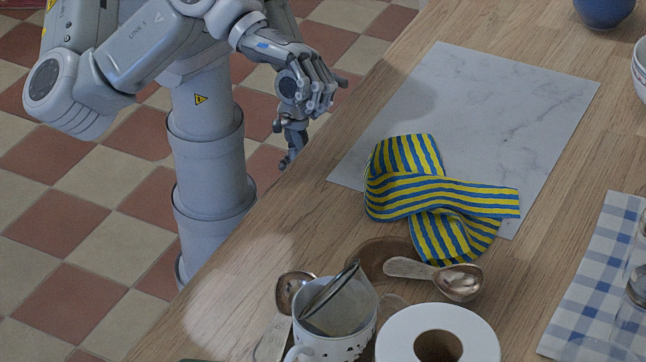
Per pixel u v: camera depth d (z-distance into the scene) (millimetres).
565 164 1364
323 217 1299
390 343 850
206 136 1552
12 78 3122
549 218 1287
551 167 1357
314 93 997
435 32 1608
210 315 1181
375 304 1017
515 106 1458
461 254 1221
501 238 1263
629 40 1577
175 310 1188
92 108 1114
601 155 1376
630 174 1345
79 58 1109
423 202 1289
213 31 1026
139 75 1077
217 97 1517
